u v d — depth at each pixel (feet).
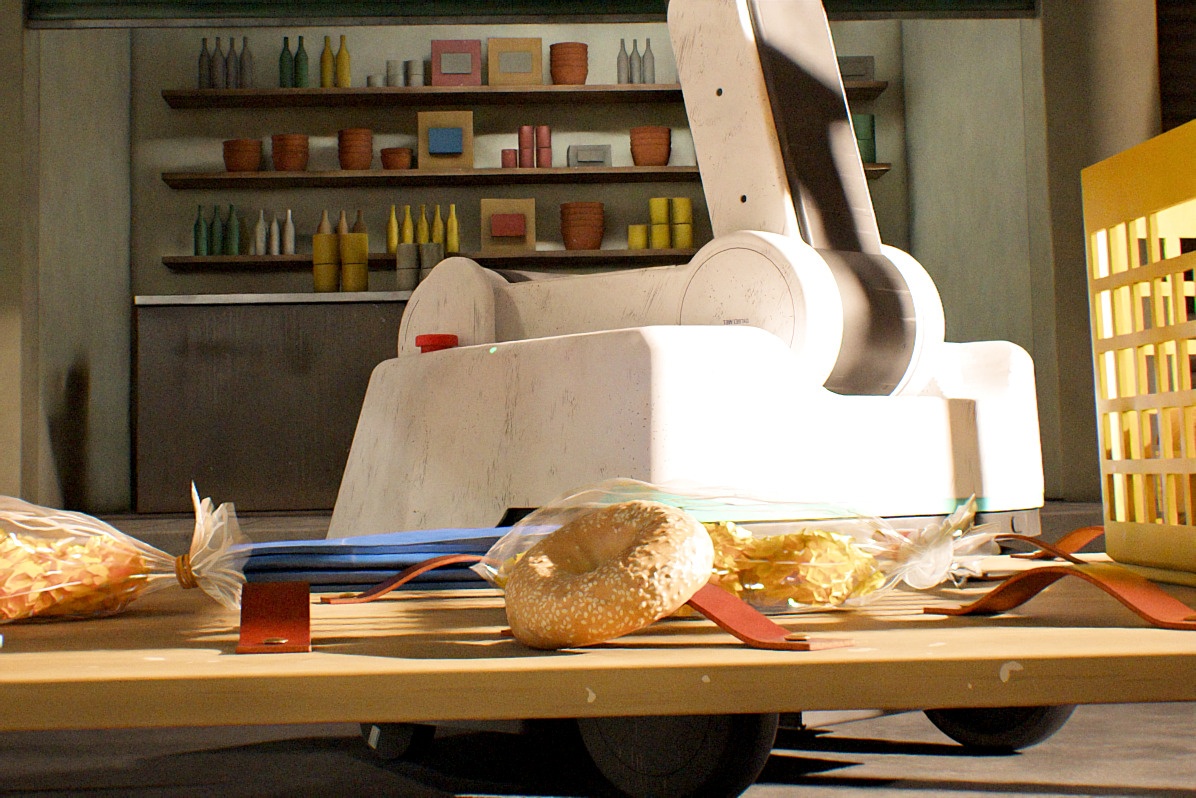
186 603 3.757
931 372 6.092
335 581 4.008
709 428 5.276
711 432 5.277
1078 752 6.318
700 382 5.286
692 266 5.929
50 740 7.125
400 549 4.036
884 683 2.402
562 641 2.564
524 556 2.703
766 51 5.989
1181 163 3.561
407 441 6.105
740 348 5.339
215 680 2.370
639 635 2.809
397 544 4.263
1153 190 3.695
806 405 5.401
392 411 6.298
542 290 6.344
